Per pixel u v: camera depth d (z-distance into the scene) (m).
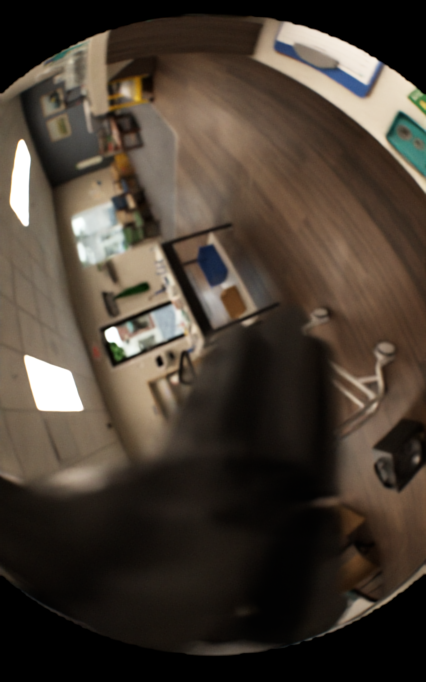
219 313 3.836
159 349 4.998
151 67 1.963
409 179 0.683
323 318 1.521
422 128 0.144
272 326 0.058
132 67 1.850
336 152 0.944
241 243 2.290
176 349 5.054
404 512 1.243
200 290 4.336
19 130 3.000
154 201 4.946
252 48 0.271
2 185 2.345
